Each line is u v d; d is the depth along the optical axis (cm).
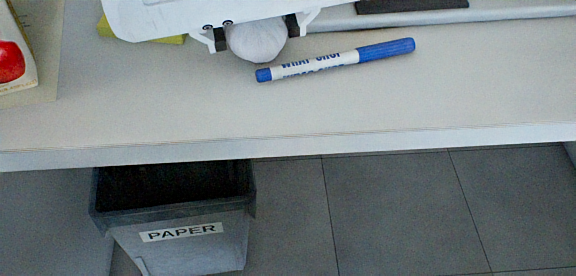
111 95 40.5
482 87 41.7
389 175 126.6
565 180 126.6
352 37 45.6
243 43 40.4
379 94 41.0
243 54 41.2
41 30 45.4
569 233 117.1
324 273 109.7
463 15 46.2
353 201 121.5
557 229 117.7
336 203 121.1
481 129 39.3
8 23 36.2
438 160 129.9
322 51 44.3
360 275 109.6
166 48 44.2
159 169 110.6
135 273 109.1
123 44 44.4
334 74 42.5
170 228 88.7
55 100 40.0
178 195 117.8
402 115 39.6
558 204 122.0
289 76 41.7
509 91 41.5
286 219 118.0
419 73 42.7
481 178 126.5
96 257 101.0
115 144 37.3
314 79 42.0
